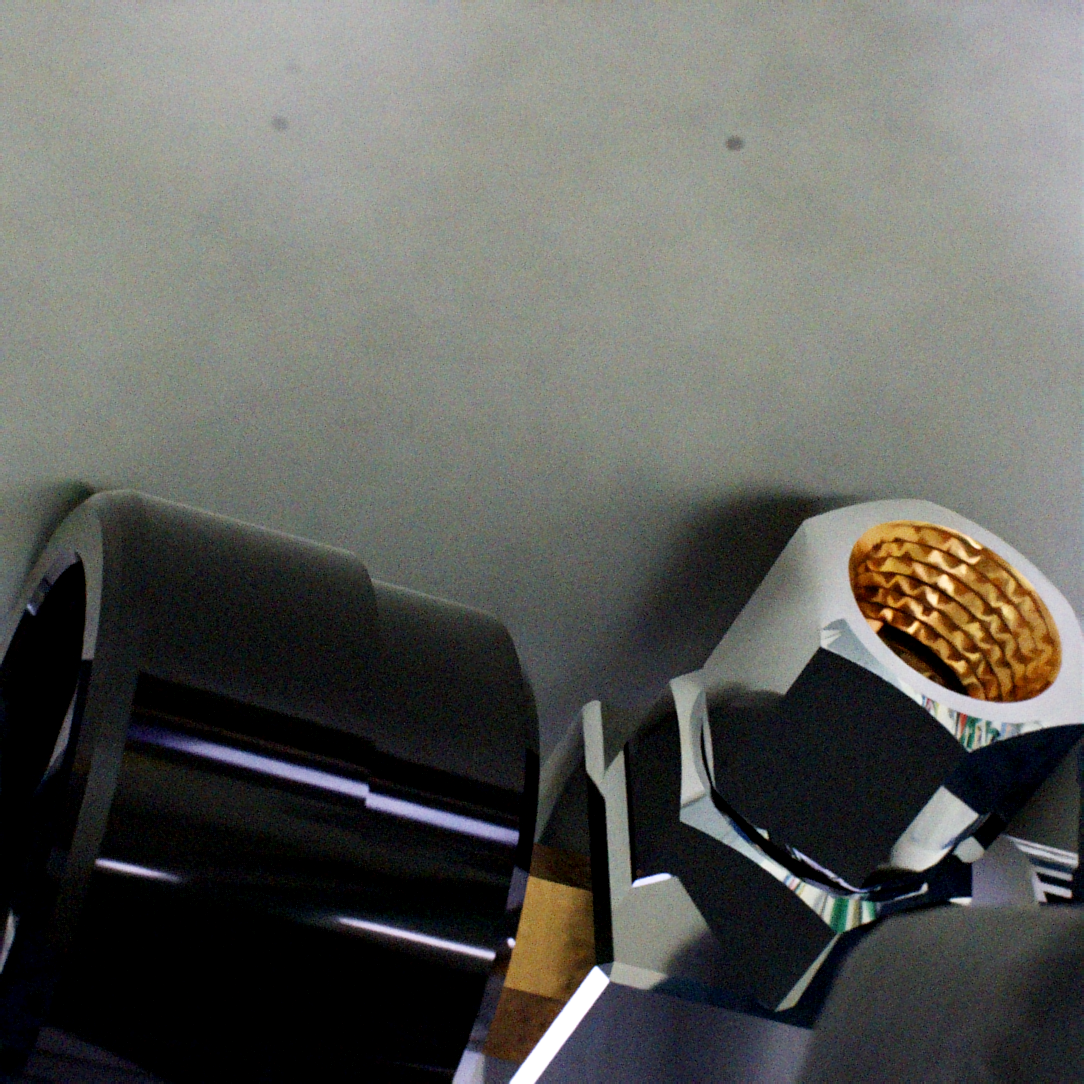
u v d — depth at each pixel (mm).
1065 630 180
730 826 180
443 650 184
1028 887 199
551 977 189
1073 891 196
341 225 184
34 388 195
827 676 172
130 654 172
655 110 176
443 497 198
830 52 173
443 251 184
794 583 177
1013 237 180
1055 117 174
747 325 186
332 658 178
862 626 172
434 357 190
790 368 189
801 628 175
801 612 175
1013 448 191
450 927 176
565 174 180
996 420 190
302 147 180
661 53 174
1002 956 62
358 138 179
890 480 194
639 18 172
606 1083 189
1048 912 65
